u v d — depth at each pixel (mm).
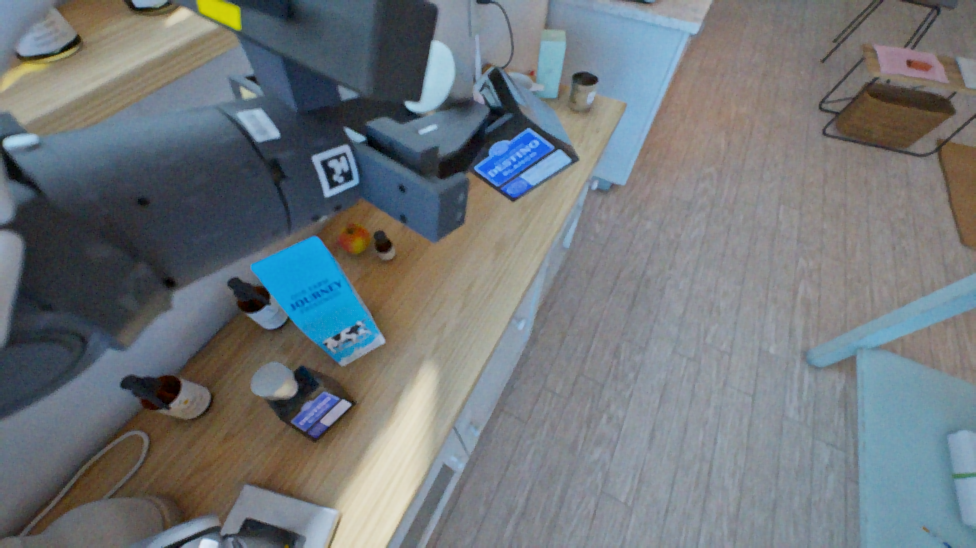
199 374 604
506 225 779
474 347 631
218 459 536
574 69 1531
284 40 118
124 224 105
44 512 496
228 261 137
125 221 105
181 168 115
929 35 2910
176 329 578
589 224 1839
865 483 1039
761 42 2840
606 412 1351
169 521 473
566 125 965
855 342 1262
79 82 274
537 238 760
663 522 1170
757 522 1171
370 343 607
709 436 1308
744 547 1136
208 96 488
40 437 472
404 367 612
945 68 1908
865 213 1886
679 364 1450
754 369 1441
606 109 1004
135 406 569
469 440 980
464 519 1172
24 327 90
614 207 1902
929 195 1957
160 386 498
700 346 1491
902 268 1702
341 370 608
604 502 1199
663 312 1574
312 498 510
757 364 1452
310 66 115
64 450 504
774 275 1679
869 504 1012
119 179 105
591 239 1788
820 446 1292
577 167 877
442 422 565
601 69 1479
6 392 101
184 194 115
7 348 90
